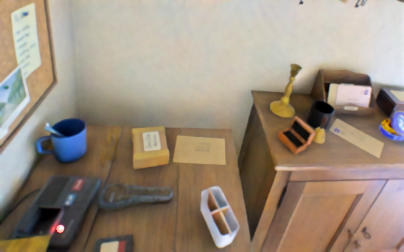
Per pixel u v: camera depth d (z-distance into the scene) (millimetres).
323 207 1020
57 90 844
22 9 586
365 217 1097
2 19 526
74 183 679
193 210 710
